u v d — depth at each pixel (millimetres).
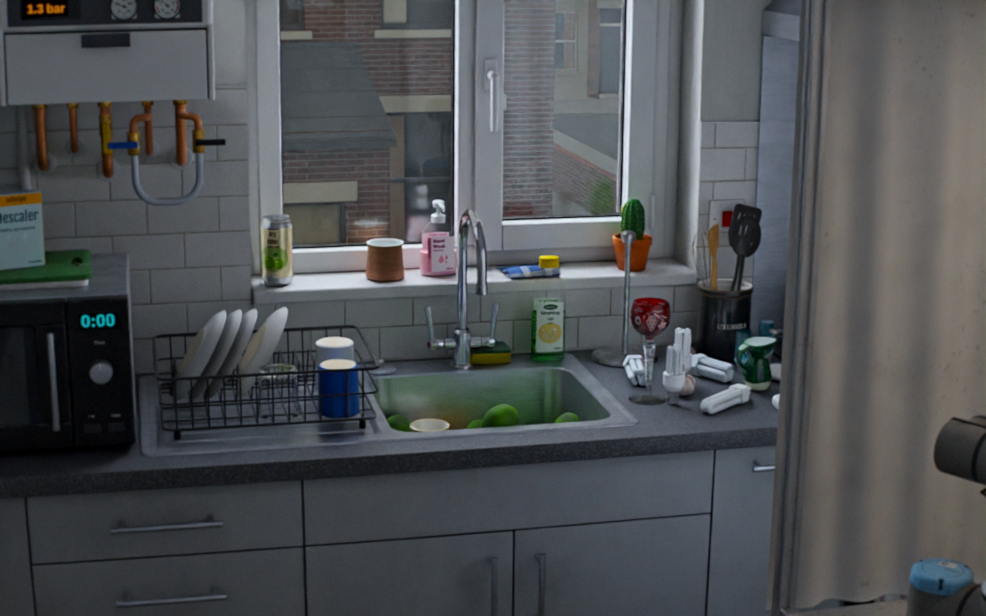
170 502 2775
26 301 2699
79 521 2743
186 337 3289
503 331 3454
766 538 3085
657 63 3525
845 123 2378
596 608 3032
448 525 2914
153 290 3247
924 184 2427
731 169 3488
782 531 2469
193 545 2805
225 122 3197
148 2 2820
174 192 3208
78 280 2801
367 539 2883
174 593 2819
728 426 2984
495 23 3392
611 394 3165
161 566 2801
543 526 2961
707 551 3060
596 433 2937
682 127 3562
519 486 2929
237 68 3186
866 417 2497
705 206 3495
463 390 3322
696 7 3430
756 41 3438
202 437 2896
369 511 2870
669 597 3065
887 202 2413
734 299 3382
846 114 2376
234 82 3191
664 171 3593
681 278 3505
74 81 2824
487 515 2928
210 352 2948
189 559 2810
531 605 2997
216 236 3251
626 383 3254
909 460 2546
